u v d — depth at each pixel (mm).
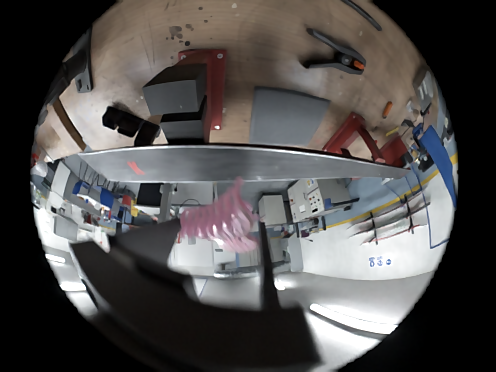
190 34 115
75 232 1169
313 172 232
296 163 197
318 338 398
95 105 146
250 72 201
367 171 263
